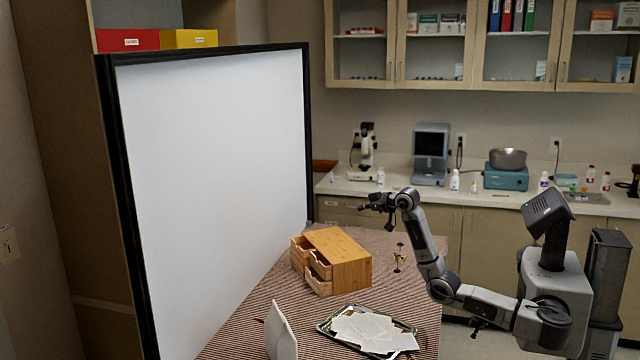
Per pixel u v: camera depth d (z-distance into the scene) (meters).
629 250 1.323
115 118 1.022
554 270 1.437
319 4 3.080
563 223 1.375
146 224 1.199
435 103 3.047
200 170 1.436
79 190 1.504
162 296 1.288
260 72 1.808
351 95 3.203
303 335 1.587
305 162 2.423
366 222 2.806
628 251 1.322
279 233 2.132
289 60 2.098
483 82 2.604
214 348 1.529
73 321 1.699
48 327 1.589
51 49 1.367
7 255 1.412
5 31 1.360
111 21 1.769
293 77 2.163
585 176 2.883
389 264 2.067
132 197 1.096
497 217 2.554
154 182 1.220
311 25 3.139
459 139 3.037
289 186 2.216
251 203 1.815
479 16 2.507
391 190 2.729
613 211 2.339
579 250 2.472
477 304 1.373
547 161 2.934
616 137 2.778
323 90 3.252
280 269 2.046
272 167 1.996
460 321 2.902
